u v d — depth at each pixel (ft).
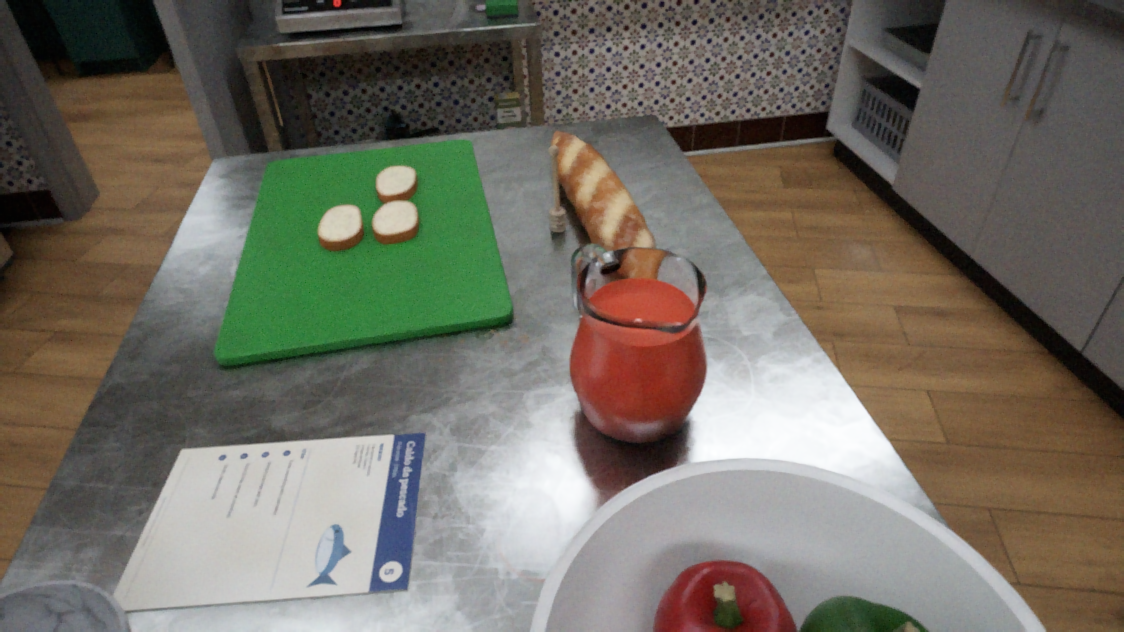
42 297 7.611
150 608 1.608
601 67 8.900
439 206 2.978
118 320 7.246
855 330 6.772
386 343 2.338
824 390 2.104
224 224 2.991
